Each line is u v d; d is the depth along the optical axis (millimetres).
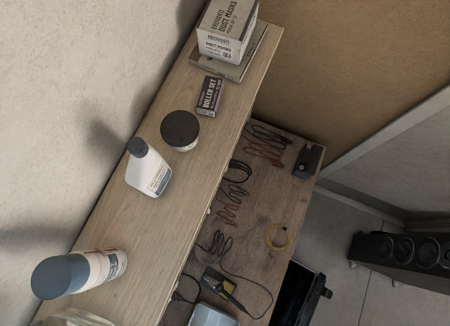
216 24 576
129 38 465
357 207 2078
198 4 685
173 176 588
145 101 614
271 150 1261
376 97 882
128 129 589
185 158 600
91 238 550
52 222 458
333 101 993
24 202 380
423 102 805
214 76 660
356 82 857
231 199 1190
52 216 452
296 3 688
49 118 364
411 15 602
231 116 629
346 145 1253
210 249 1130
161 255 541
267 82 1053
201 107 597
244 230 1157
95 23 377
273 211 1180
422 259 1258
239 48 586
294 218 1171
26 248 421
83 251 410
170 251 544
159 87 656
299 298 1851
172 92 647
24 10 279
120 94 506
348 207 2079
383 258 1531
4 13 262
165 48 607
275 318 1856
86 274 382
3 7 259
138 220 561
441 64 682
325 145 1340
